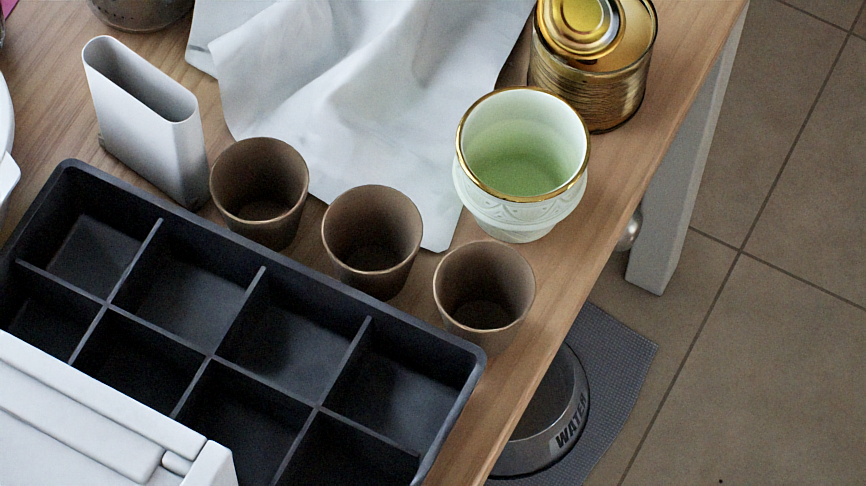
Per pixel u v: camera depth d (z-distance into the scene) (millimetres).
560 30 1211
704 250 2019
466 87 1269
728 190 2051
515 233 1212
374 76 1240
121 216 1216
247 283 1207
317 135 1227
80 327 1202
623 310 1987
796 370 1959
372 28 1276
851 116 2095
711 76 1622
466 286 1199
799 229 2032
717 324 1981
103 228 1233
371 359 1195
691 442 1923
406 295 1217
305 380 1188
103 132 1233
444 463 1167
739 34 1612
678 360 1963
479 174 1242
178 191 1222
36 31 1301
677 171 1774
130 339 1183
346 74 1229
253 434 1172
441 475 1164
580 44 1207
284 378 1189
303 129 1231
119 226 1229
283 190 1231
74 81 1284
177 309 1208
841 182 2058
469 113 1186
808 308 1991
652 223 1876
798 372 1958
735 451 1919
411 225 1189
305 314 1203
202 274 1219
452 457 1169
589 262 1229
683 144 1732
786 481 1906
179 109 1185
